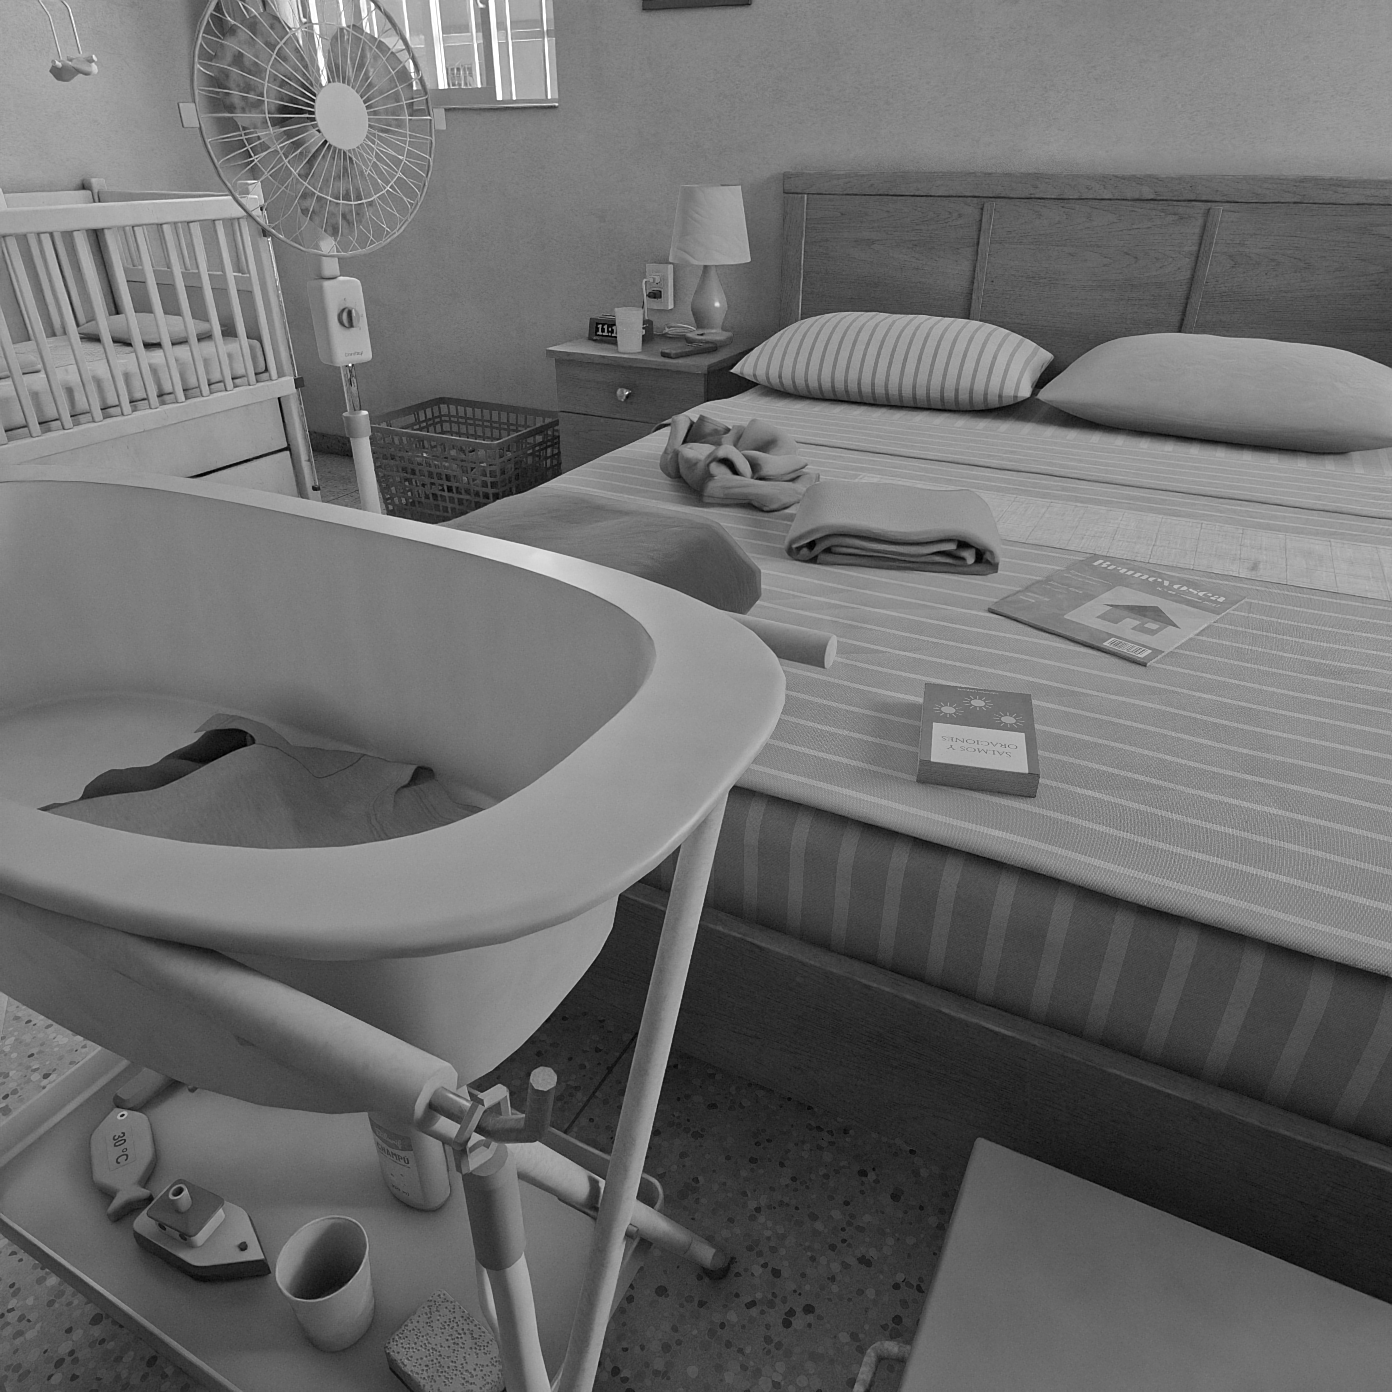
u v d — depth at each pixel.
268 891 0.369
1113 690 1.052
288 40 1.463
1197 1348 0.648
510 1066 1.239
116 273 2.275
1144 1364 0.640
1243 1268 0.694
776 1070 0.975
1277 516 1.536
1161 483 1.679
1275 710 1.014
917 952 0.871
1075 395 1.962
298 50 1.477
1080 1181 0.752
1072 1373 0.635
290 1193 0.916
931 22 2.209
